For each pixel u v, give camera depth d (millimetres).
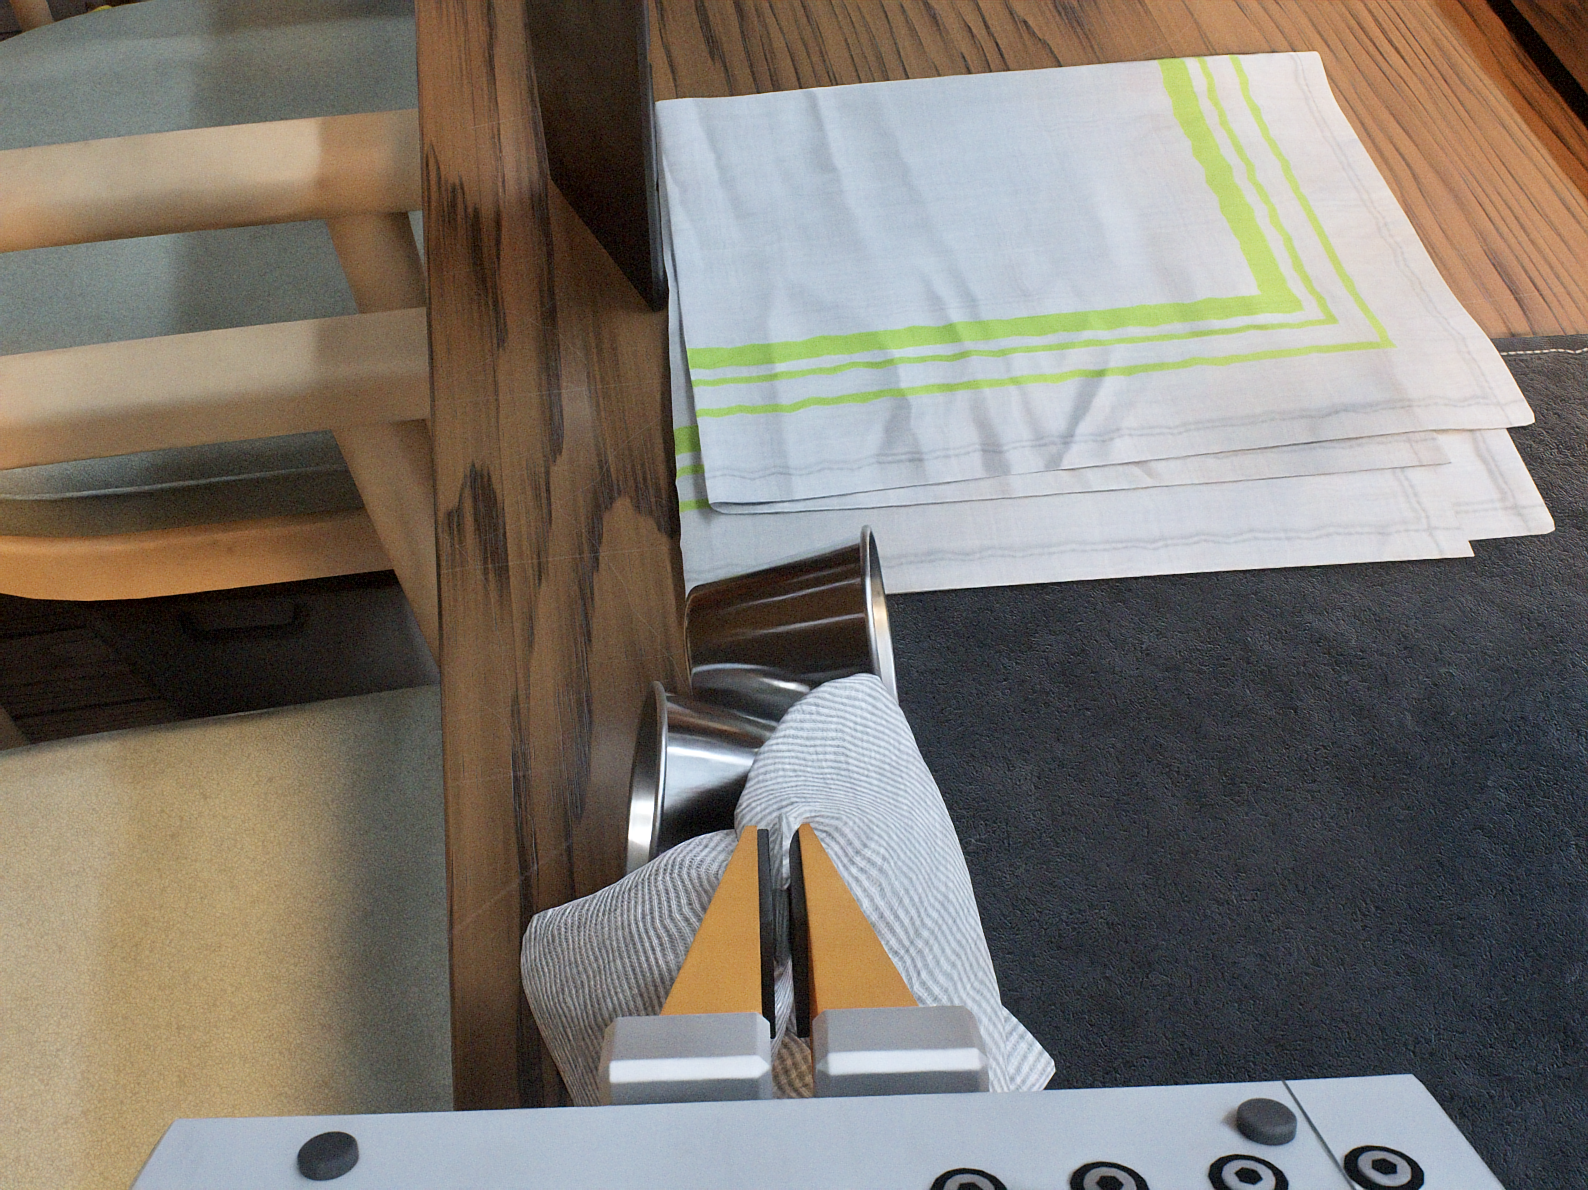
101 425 523
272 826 660
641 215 398
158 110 971
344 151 601
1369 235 444
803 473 379
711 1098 154
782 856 221
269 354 531
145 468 795
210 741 689
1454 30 516
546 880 319
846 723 273
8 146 949
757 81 493
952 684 345
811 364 403
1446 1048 295
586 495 384
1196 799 328
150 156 598
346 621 1075
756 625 305
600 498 384
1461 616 359
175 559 846
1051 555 366
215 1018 607
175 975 618
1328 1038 296
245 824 661
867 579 298
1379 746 337
